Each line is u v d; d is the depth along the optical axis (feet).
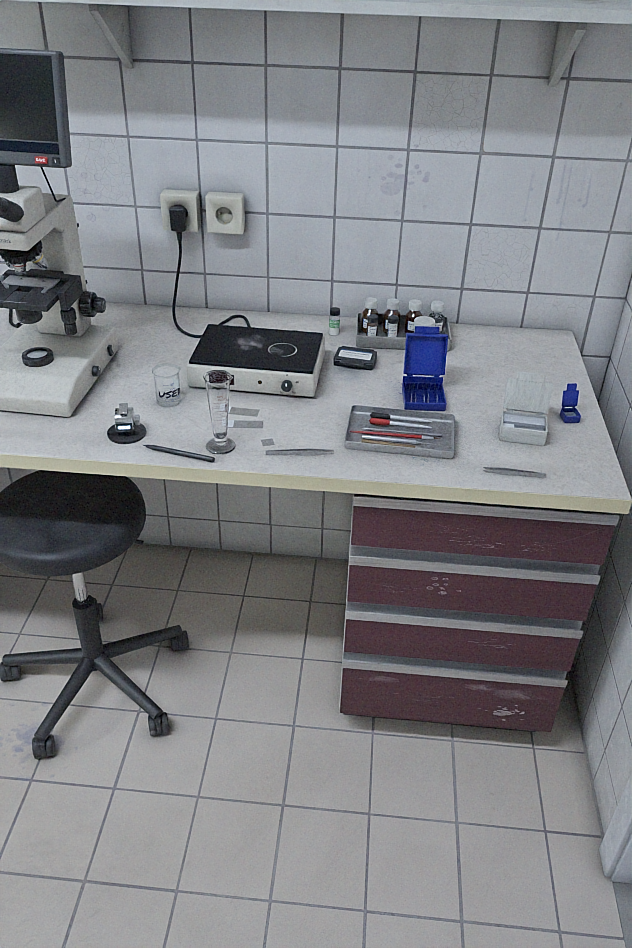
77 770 6.084
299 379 5.357
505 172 5.709
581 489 4.713
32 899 5.323
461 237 6.007
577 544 4.999
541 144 5.580
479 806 5.919
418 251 6.099
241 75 5.503
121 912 5.270
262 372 5.365
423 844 5.679
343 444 5.028
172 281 6.429
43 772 6.064
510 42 5.238
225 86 5.553
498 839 5.720
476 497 4.732
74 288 5.137
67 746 6.246
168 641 7.109
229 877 5.466
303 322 6.357
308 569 7.872
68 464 4.873
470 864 5.572
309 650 7.060
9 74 4.406
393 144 5.672
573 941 5.186
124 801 5.890
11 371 5.249
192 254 6.282
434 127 5.581
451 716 6.066
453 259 6.110
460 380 5.688
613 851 5.368
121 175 5.976
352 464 4.862
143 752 6.219
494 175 5.728
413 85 5.444
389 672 5.845
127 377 5.624
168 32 5.391
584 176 5.675
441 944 5.155
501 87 5.397
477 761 6.217
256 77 5.502
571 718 6.551
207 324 6.295
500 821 5.829
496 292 6.233
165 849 5.611
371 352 5.859
